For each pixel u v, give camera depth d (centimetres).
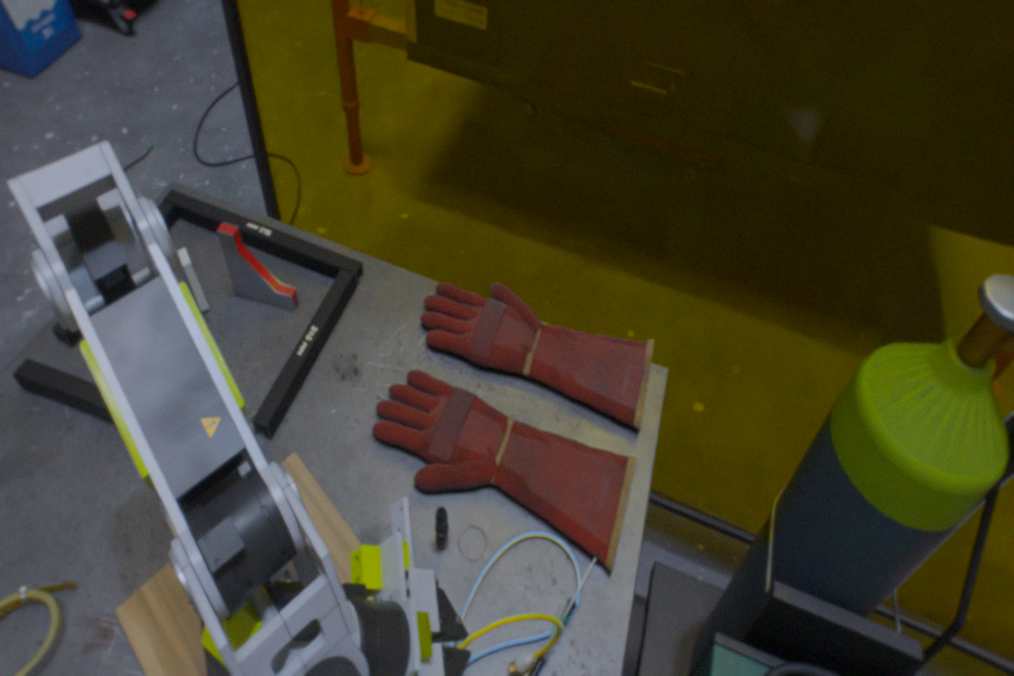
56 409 83.8
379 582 55.4
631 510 81.1
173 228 103.5
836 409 82.7
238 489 41.7
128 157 238.8
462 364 92.1
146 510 77.0
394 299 98.2
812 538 87.0
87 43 278.8
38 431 81.8
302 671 41.2
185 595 70.1
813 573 88.8
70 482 78.3
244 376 88.6
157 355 42.4
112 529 75.4
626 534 79.3
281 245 99.5
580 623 73.0
